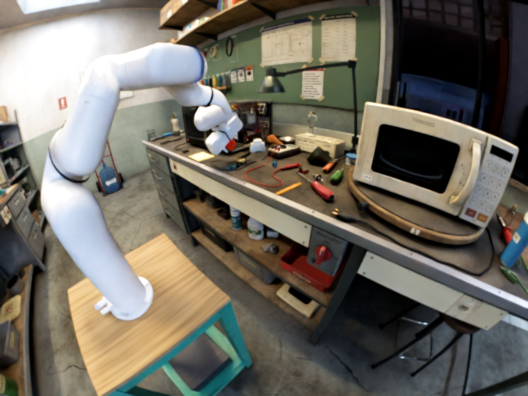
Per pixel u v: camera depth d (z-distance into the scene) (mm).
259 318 1048
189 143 1280
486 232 375
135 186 2703
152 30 2269
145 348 259
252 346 887
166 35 2506
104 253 254
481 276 254
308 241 581
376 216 495
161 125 3226
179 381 578
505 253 252
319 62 941
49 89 1395
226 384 619
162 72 256
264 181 697
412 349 729
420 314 922
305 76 1039
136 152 3023
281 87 850
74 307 285
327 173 765
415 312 946
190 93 440
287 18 909
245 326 998
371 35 684
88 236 221
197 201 1373
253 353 850
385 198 495
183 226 1532
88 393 393
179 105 3351
